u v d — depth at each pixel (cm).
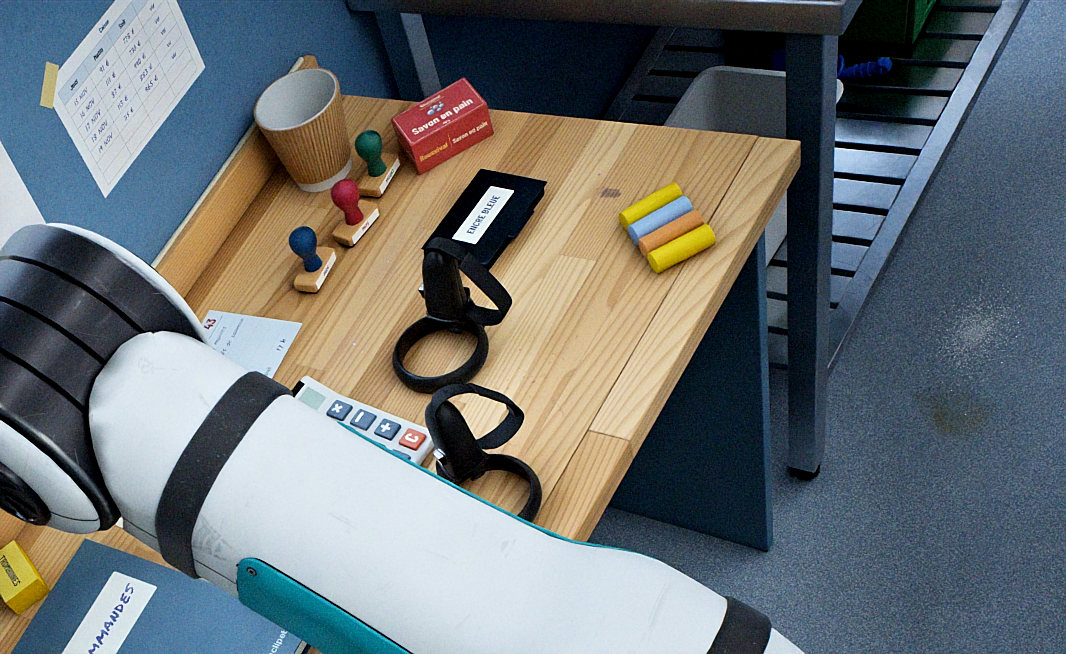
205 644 122.9
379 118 154.1
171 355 45.7
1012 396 187.7
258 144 153.0
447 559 42.4
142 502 45.9
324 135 144.2
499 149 143.2
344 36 161.7
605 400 120.9
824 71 132.3
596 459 118.1
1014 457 183.1
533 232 135.0
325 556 43.3
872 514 187.4
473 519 43.1
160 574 129.5
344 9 159.9
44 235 47.3
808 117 137.8
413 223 142.9
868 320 203.5
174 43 139.1
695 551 195.9
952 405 190.7
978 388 190.4
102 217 139.6
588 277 129.0
